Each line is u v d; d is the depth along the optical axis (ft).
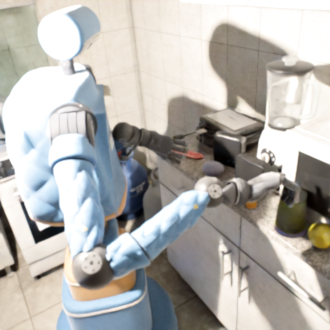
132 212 7.749
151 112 8.288
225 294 4.594
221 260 4.060
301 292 2.988
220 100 5.828
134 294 4.273
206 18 5.434
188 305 5.771
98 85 3.798
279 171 3.560
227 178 4.011
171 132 7.747
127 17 7.471
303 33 4.048
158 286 5.471
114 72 7.818
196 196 2.407
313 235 2.873
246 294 4.108
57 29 2.753
